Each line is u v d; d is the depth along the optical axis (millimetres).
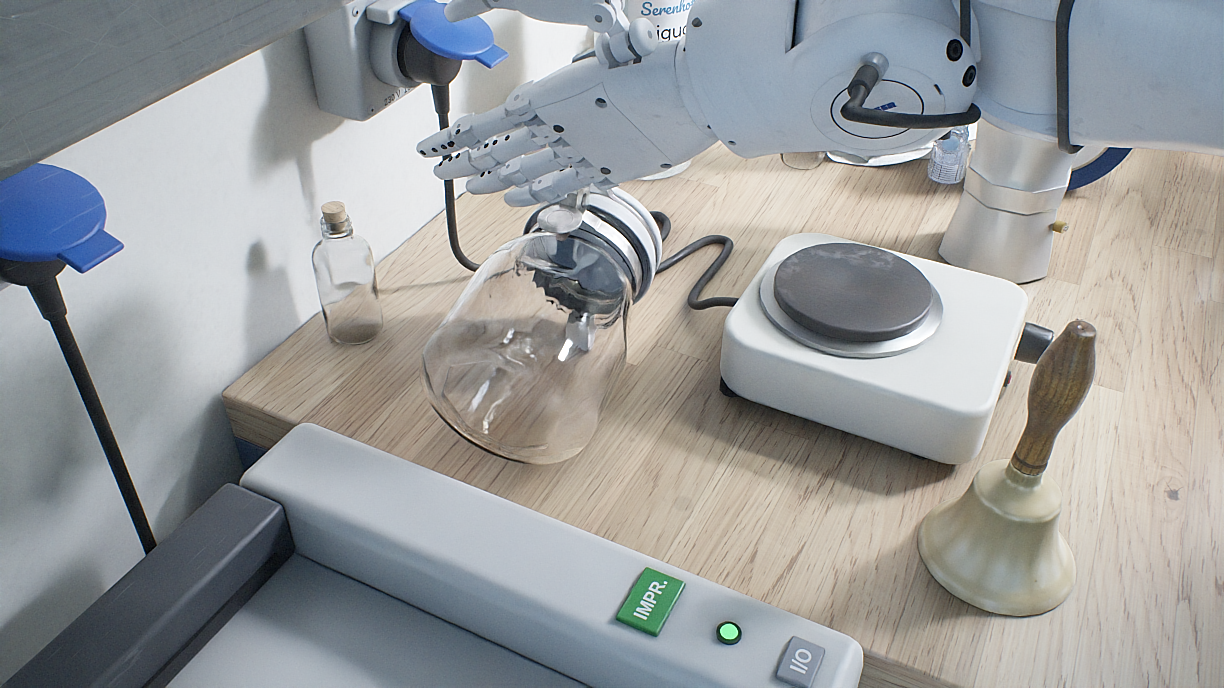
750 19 453
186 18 169
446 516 539
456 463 626
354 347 713
